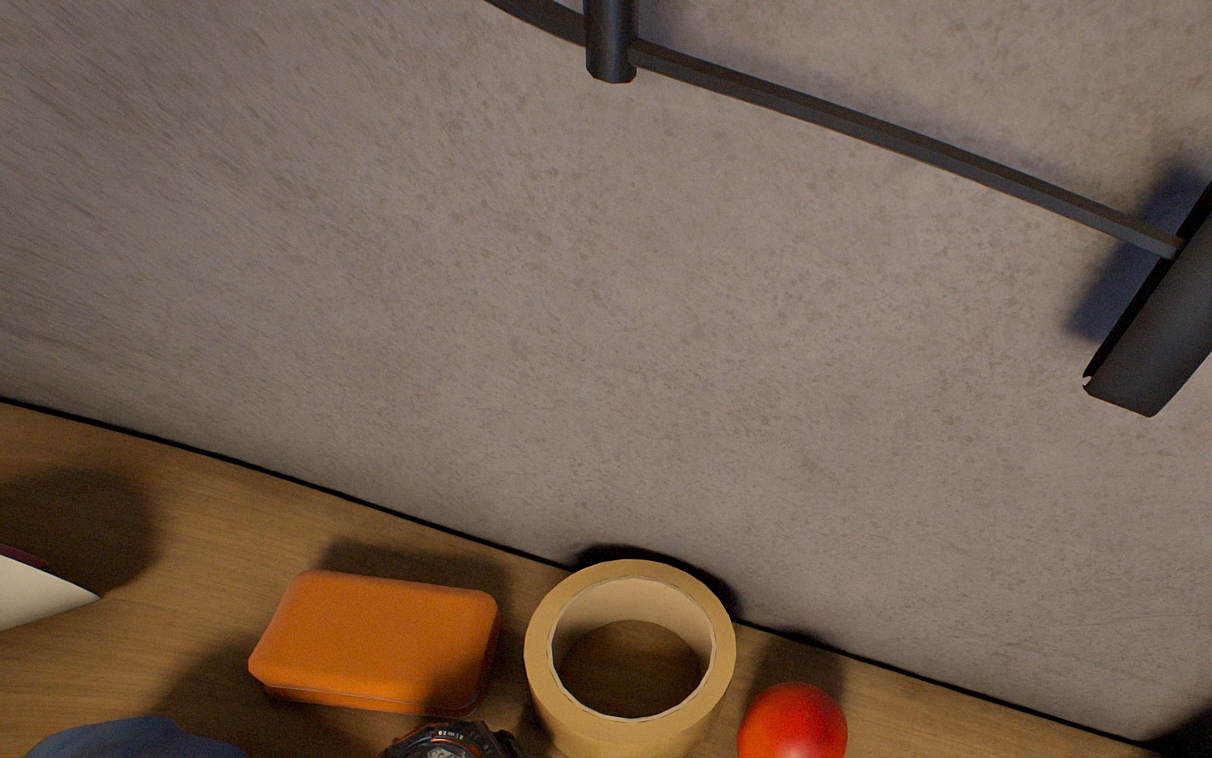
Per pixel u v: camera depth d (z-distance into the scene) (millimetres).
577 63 203
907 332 256
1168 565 325
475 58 208
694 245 245
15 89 263
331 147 241
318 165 247
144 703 332
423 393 332
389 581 363
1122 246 216
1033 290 234
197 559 370
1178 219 205
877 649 435
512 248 259
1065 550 331
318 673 329
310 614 341
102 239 300
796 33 186
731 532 371
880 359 268
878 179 215
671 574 385
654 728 340
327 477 406
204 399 369
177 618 353
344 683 331
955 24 178
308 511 399
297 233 272
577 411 322
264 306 306
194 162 261
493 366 310
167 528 375
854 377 277
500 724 367
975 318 247
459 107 220
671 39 193
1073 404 266
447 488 390
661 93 206
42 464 382
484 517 405
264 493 398
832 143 209
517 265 265
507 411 331
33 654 337
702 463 333
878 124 156
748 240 240
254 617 361
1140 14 170
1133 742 464
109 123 260
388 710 348
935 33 180
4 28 249
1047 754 435
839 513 342
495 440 349
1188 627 358
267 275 292
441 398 332
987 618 386
